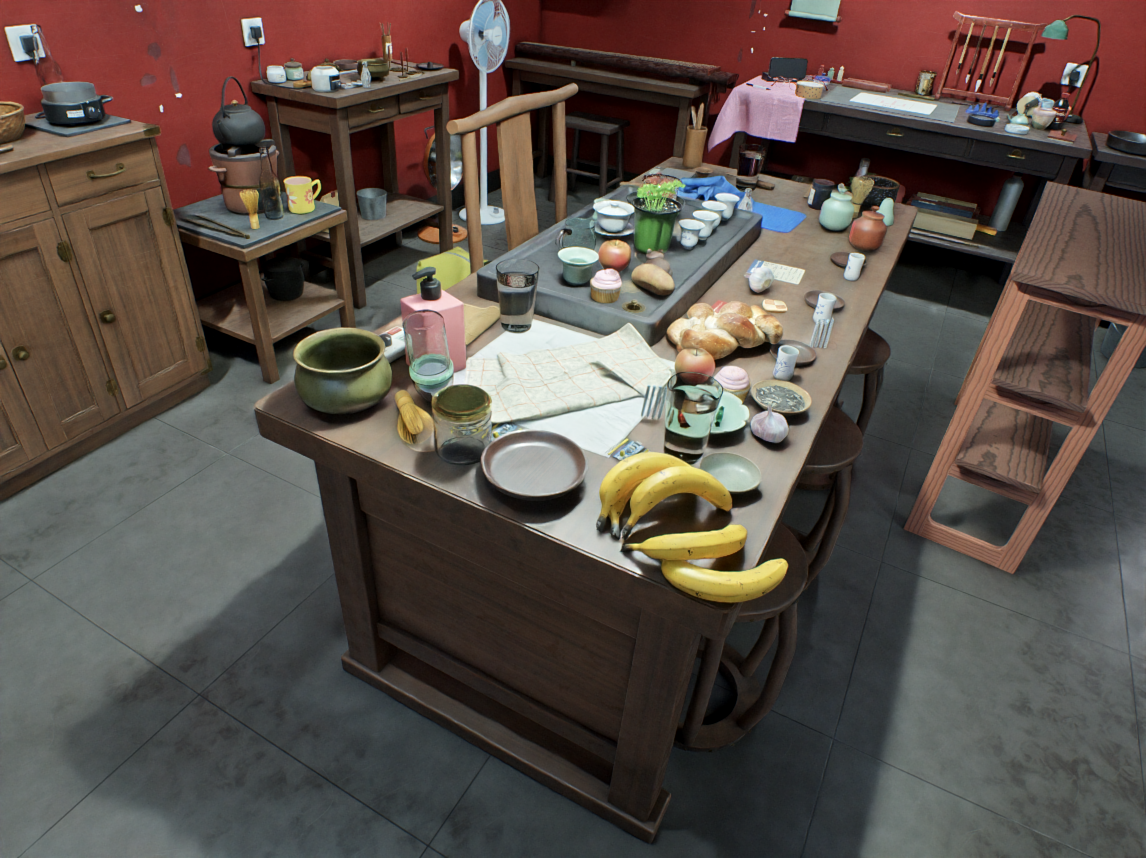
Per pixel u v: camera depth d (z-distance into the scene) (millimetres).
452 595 1306
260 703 1525
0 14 1892
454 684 1539
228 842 1295
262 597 1754
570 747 1437
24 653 1584
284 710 1515
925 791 1444
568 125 3901
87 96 1900
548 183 4450
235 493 2047
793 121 3151
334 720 1504
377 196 3141
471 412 1016
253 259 2252
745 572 884
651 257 1552
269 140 2401
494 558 1173
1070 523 2137
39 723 1454
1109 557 2026
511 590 1212
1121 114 3089
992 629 1794
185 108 2444
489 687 1381
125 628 1656
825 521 1887
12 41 1930
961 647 1744
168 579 1781
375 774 1416
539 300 1443
